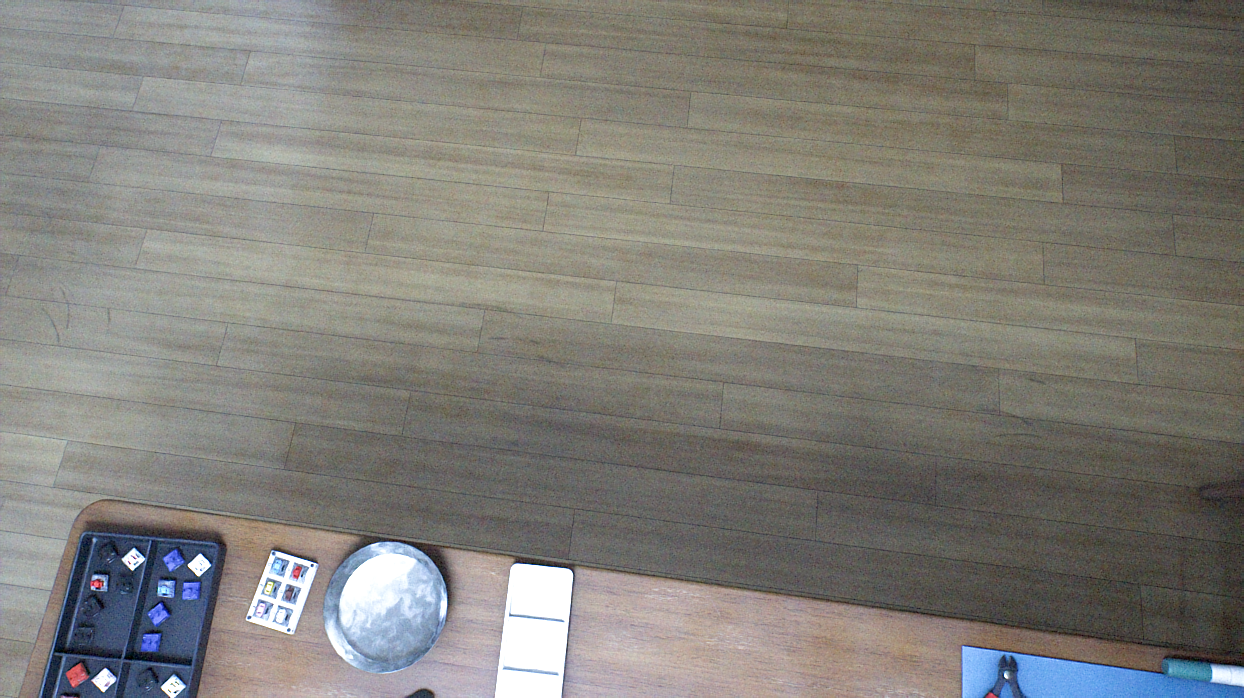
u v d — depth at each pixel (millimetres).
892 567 1576
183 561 881
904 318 1729
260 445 1700
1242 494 1493
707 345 1728
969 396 1672
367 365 1745
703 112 1902
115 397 1745
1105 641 830
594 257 1800
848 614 847
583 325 1753
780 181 1839
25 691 856
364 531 1637
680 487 1639
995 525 1592
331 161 1901
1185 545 1567
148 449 1707
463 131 1912
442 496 1653
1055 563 1566
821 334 1725
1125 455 1623
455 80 1956
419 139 1910
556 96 1931
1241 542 1565
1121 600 1541
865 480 1629
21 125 1966
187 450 1703
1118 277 1737
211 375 1752
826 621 846
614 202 1840
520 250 1813
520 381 1720
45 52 2029
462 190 1864
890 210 1806
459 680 843
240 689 848
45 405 1746
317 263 1823
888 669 830
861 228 1796
